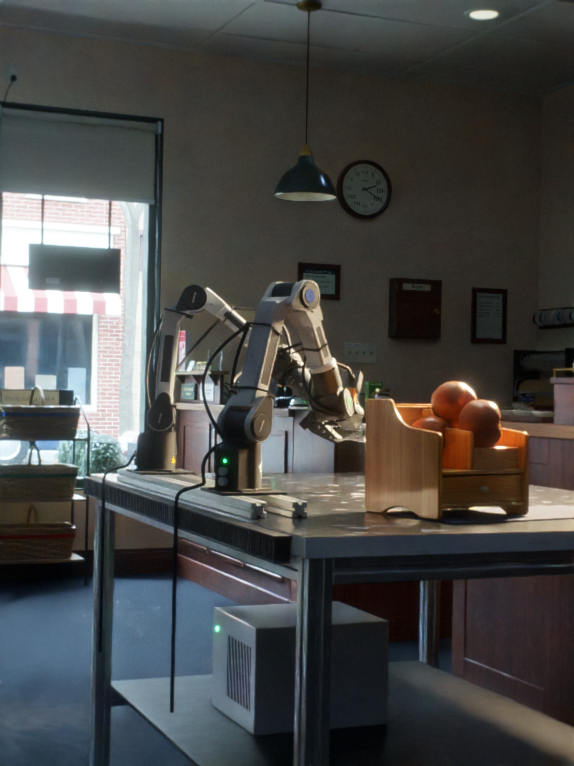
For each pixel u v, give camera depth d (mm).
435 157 7500
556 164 7628
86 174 6732
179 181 6897
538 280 7777
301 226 7173
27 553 6252
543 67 7130
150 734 3667
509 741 2814
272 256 7107
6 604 5782
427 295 7387
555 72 7235
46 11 6241
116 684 3274
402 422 2337
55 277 6707
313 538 1977
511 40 6604
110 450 7106
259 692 2819
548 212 7695
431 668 3540
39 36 6604
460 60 7013
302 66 7171
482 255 7625
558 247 7590
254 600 5732
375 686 2927
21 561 6204
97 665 3251
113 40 6723
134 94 6799
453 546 2070
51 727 3722
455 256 7554
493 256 7655
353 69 7227
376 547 2018
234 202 7019
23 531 6232
